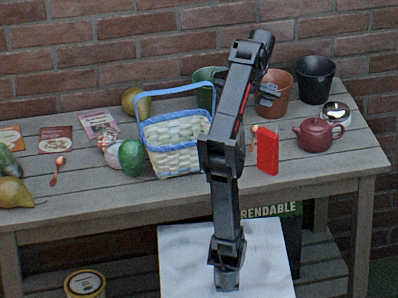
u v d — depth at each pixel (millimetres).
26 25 2992
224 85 2493
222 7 3136
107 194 2834
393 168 3620
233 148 2414
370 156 3014
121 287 3319
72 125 3086
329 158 2999
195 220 3489
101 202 2806
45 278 3340
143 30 3100
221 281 2656
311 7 3224
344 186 3011
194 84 2858
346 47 3327
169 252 2784
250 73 2506
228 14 3153
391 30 3348
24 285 3311
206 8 3123
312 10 3230
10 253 2787
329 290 3340
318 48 3302
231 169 2463
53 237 2814
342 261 3452
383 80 3429
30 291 3293
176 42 3151
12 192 2734
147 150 2864
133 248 3470
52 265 3415
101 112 3138
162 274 2715
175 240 2823
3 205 2743
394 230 3756
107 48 3095
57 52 3056
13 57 3024
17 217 2745
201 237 2836
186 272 2724
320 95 3195
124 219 2851
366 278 3193
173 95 3234
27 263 3380
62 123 3093
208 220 3506
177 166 2870
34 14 2981
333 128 3118
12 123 3084
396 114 3514
